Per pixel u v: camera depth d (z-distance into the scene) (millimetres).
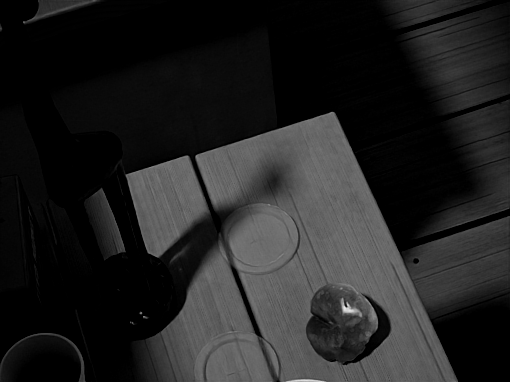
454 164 1984
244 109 1305
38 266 991
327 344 947
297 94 2078
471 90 2059
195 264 1014
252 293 996
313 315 962
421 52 2107
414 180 1973
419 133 2019
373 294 989
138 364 971
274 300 992
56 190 810
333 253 1011
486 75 2073
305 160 1059
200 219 1036
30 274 941
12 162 1253
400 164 1991
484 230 1920
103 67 1187
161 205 1046
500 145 1997
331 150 1063
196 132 1310
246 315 987
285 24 2158
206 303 995
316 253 1012
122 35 1162
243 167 1060
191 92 1257
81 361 891
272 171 1056
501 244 1906
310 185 1046
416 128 2036
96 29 1145
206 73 1241
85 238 860
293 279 1001
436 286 1876
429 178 1973
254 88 1284
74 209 833
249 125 1329
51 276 1017
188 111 1279
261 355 968
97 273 898
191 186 1054
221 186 1051
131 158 1309
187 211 1041
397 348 963
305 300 990
